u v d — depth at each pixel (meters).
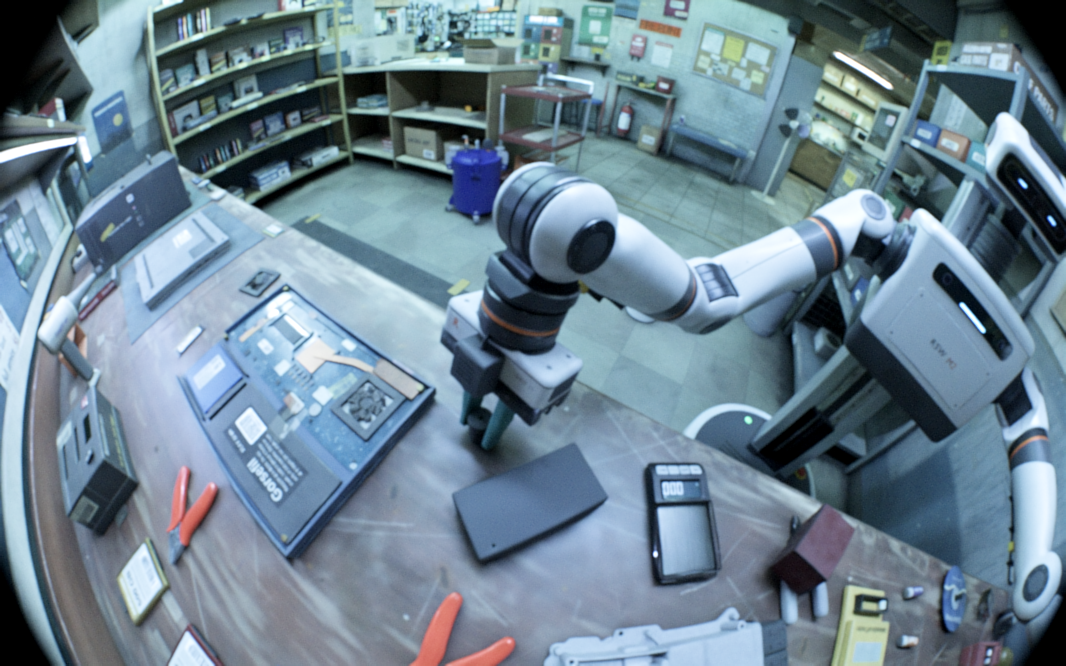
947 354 0.264
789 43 2.120
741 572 0.262
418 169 2.605
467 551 0.267
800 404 0.708
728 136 3.270
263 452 0.273
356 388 0.340
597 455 0.343
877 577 0.232
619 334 1.525
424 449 0.327
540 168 0.192
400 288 0.482
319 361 0.360
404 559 0.254
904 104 2.852
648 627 0.224
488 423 0.314
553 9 2.953
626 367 1.402
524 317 0.219
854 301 1.053
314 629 0.192
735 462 0.348
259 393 0.315
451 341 0.279
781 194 3.670
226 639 0.153
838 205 0.360
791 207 3.373
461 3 5.899
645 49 3.038
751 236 2.480
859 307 0.442
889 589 0.215
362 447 0.304
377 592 0.229
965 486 0.426
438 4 5.633
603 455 0.344
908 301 0.307
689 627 0.222
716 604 0.242
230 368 0.328
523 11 3.282
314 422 0.312
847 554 0.261
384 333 0.421
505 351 0.241
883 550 0.255
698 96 3.138
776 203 3.315
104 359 0.298
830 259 0.363
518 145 2.311
